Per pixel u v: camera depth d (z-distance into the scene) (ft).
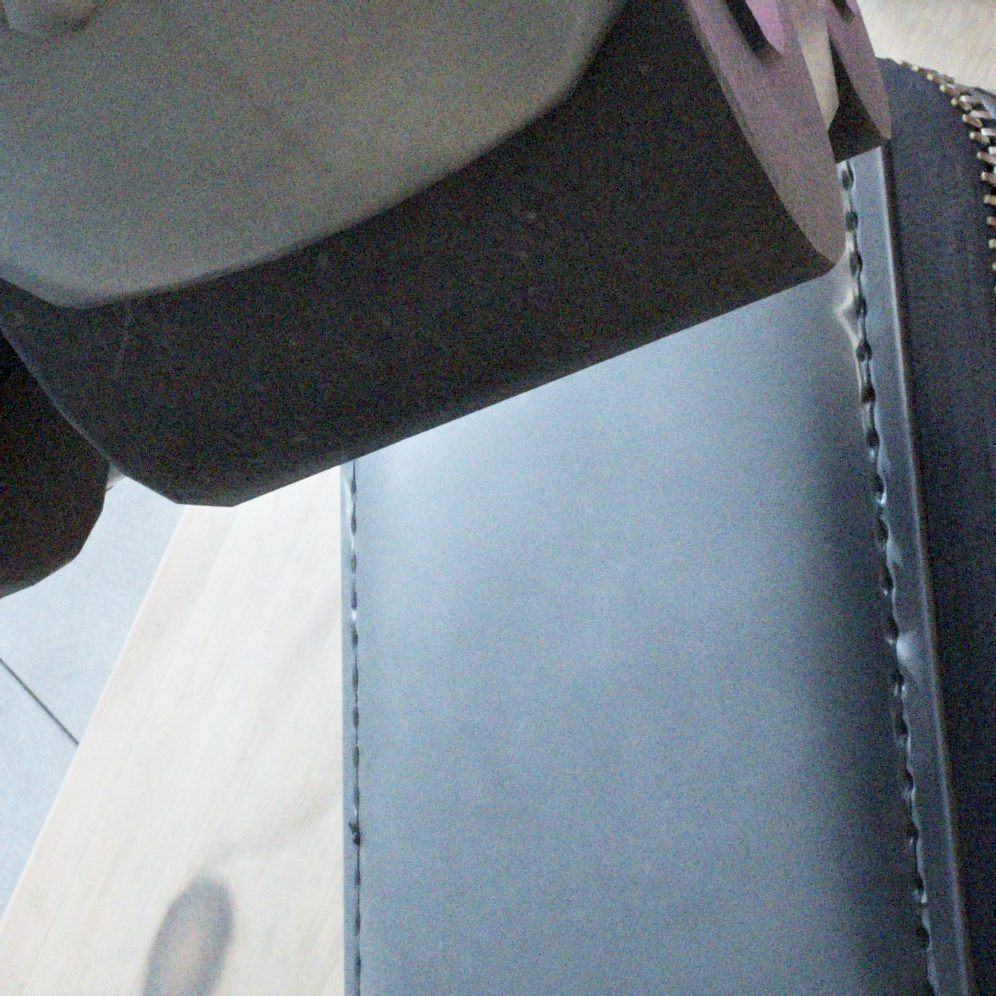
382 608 0.734
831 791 0.589
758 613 0.618
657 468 0.657
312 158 0.192
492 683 0.686
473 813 0.679
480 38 0.187
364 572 0.748
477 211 0.213
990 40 0.718
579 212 0.213
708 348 0.654
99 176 0.190
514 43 0.189
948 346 0.621
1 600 5.698
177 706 0.948
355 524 0.765
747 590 0.622
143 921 0.931
